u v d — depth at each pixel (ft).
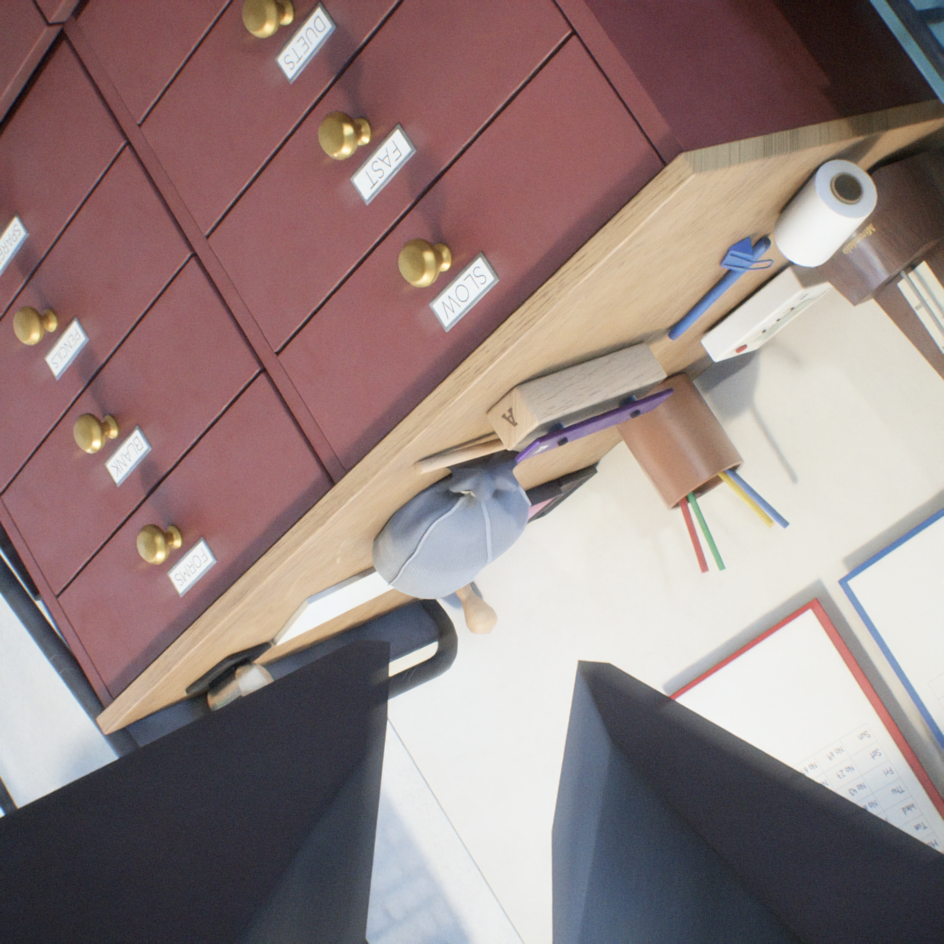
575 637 6.702
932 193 4.928
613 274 4.436
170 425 5.446
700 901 0.221
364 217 4.777
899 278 5.040
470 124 4.491
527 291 4.503
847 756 6.022
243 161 5.004
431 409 4.737
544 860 7.058
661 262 4.579
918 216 4.868
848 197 4.632
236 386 5.228
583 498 6.530
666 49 4.296
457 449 5.144
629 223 4.226
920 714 5.875
